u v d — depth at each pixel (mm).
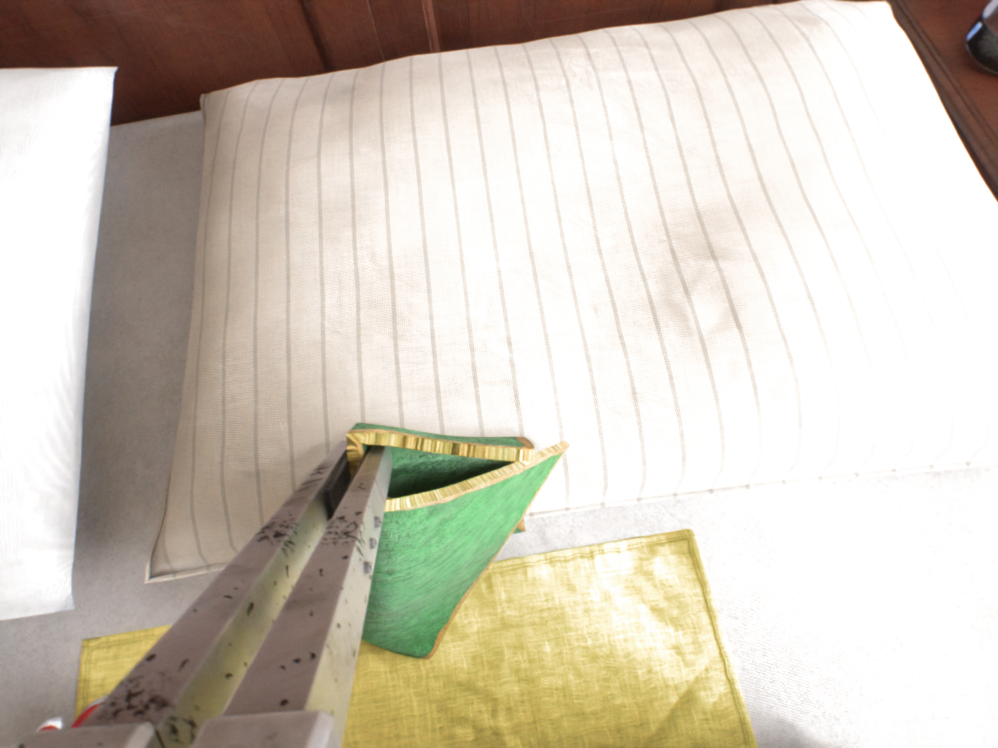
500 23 547
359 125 377
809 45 387
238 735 65
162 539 325
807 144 356
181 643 85
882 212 338
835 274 320
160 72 533
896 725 324
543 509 329
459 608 343
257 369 328
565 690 340
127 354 447
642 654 344
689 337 314
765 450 306
